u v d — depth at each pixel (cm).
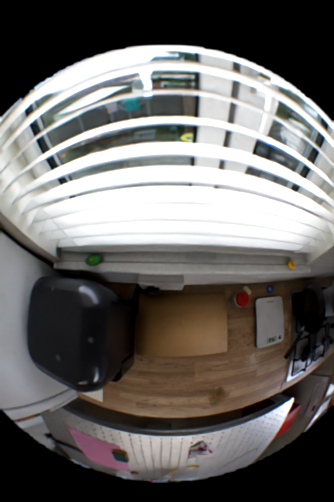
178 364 42.9
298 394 42.7
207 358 43.1
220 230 28.7
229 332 46.5
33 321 20.9
